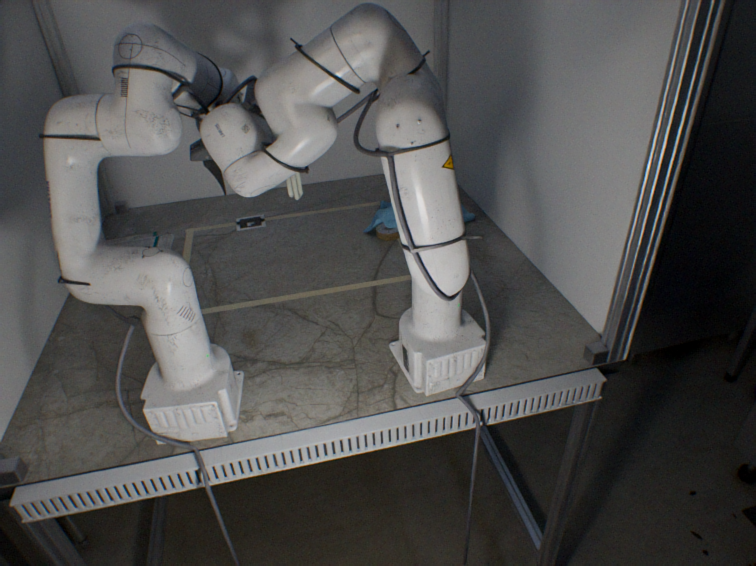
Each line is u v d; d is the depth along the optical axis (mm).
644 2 688
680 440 1766
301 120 631
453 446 1797
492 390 835
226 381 766
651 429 1813
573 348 902
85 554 1518
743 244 1813
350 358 908
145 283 663
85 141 640
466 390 831
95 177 700
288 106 630
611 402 1927
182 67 674
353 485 1685
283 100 630
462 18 1289
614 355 870
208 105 783
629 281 776
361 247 1232
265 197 1502
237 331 985
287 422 792
